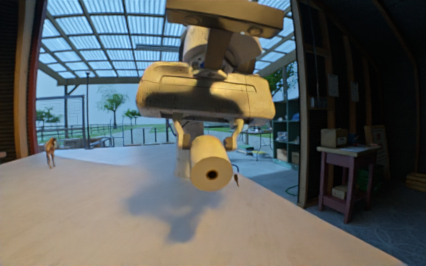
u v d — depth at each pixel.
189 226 0.304
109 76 4.823
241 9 0.155
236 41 0.235
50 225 0.259
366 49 2.269
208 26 0.173
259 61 4.566
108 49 3.261
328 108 1.935
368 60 2.339
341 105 2.166
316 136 2.000
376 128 2.256
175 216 0.340
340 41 2.174
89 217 0.313
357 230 1.300
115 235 0.264
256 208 0.364
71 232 0.252
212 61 0.225
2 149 0.940
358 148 1.514
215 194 0.449
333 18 1.956
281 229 0.281
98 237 0.252
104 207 0.363
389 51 2.067
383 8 1.449
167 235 0.276
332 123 1.989
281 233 0.270
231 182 0.536
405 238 1.045
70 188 0.459
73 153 1.088
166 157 0.952
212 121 0.256
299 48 1.813
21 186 0.422
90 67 3.836
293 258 0.209
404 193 1.762
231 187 0.494
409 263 0.843
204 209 0.369
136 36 3.046
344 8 1.828
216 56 0.217
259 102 0.249
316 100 1.796
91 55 3.465
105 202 0.389
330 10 1.938
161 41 3.091
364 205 1.706
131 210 0.359
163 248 0.242
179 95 0.227
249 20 0.157
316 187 2.042
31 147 1.049
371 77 2.506
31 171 0.595
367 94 2.362
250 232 0.280
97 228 0.278
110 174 0.626
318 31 1.992
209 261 0.216
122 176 0.605
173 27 2.913
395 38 1.804
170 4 0.143
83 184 0.503
